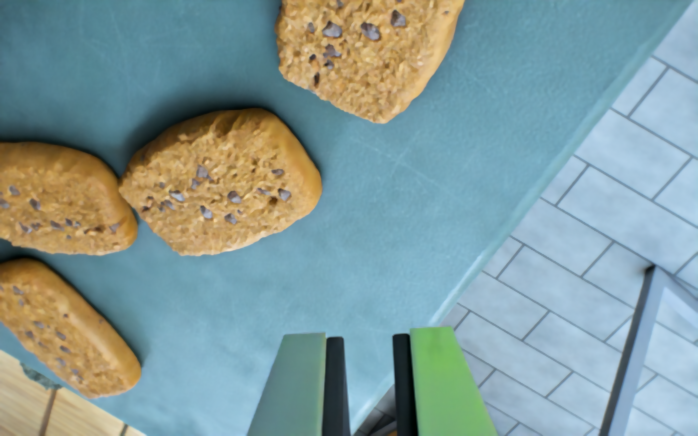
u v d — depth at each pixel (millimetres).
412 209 336
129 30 333
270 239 374
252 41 316
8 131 393
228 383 449
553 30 273
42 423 1551
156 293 426
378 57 284
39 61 360
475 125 304
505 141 303
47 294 438
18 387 1497
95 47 344
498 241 332
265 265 385
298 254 374
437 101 303
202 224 362
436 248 344
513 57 283
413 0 267
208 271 402
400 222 343
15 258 450
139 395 487
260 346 421
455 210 329
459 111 303
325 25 283
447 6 265
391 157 325
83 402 1449
